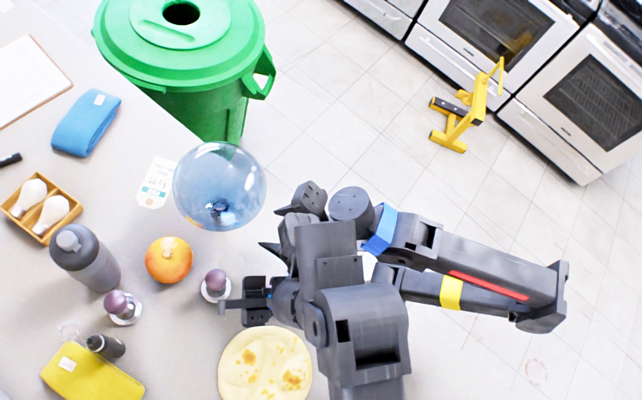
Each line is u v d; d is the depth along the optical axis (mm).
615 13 1740
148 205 785
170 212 792
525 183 2342
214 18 1248
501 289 541
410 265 548
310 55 2305
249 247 805
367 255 1881
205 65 1175
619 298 2191
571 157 2295
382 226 542
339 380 268
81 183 767
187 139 866
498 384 822
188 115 1345
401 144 2209
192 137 871
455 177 2214
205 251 779
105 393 608
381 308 287
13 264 674
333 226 352
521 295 536
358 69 2358
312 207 555
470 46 2218
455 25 2202
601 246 2313
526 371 1849
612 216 2449
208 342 714
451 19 2348
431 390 781
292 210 680
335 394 292
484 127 2440
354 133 2155
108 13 1166
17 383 602
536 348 1914
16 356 618
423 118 2332
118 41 1133
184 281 746
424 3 2266
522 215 2233
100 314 684
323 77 2260
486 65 2242
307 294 357
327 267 339
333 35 2423
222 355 704
